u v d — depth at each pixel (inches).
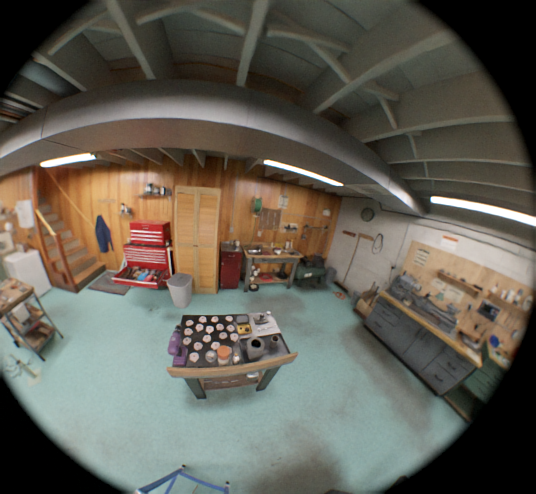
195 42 9.56
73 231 64.56
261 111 17.56
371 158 25.73
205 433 17.31
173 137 21.90
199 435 16.22
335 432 16.20
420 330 32.22
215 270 87.88
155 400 22.93
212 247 82.74
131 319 52.94
